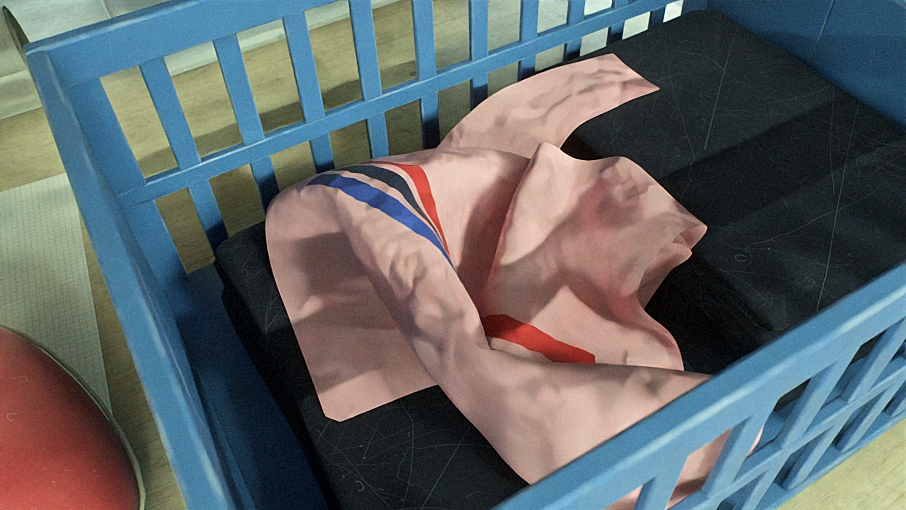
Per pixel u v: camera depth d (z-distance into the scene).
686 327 0.492
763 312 0.423
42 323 0.593
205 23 0.461
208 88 0.799
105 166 0.491
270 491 0.471
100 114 0.467
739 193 0.484
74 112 0.418
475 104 0.631
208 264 0.629
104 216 0.326
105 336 0.582
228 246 0.518
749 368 0.263
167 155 0.727
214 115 0.767
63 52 0.428
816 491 0.478
